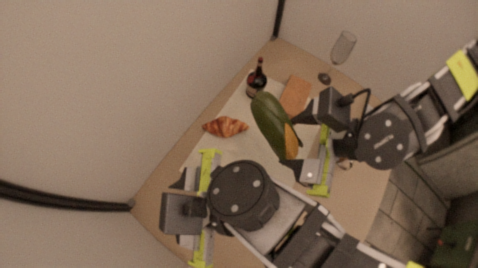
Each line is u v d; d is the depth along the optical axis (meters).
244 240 0.147
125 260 0.240
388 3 0.291
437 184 1.033
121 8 0.171
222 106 0.571
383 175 0.459
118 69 0.228
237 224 0.142
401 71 0.414
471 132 0.806
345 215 0.425
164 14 0.236
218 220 0.198
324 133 0.250
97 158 0.276
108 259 0.207
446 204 0.950
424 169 1.129
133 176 0.415
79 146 0.226
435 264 0.492
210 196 0.162
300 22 0.570
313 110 0.299
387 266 0.085
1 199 0.084
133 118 0.316
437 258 0.515
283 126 0.307
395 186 1.162
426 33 0.251
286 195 0.168
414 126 0.125
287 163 0.296
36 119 0.138
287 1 0.526
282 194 0.171
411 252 0.860
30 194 0.141
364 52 0.483
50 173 0.185
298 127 0.537
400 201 1.101
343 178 0.469
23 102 0.112
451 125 1.299
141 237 0.367
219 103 0.576
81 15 0.130
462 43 0.148
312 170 0.247
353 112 0.553
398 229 0.997
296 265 0.130
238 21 0.422
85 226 0.233
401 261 0.077
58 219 0.181
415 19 0.254
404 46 0.346
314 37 0.584
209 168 0.267
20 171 0.128
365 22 0.398
